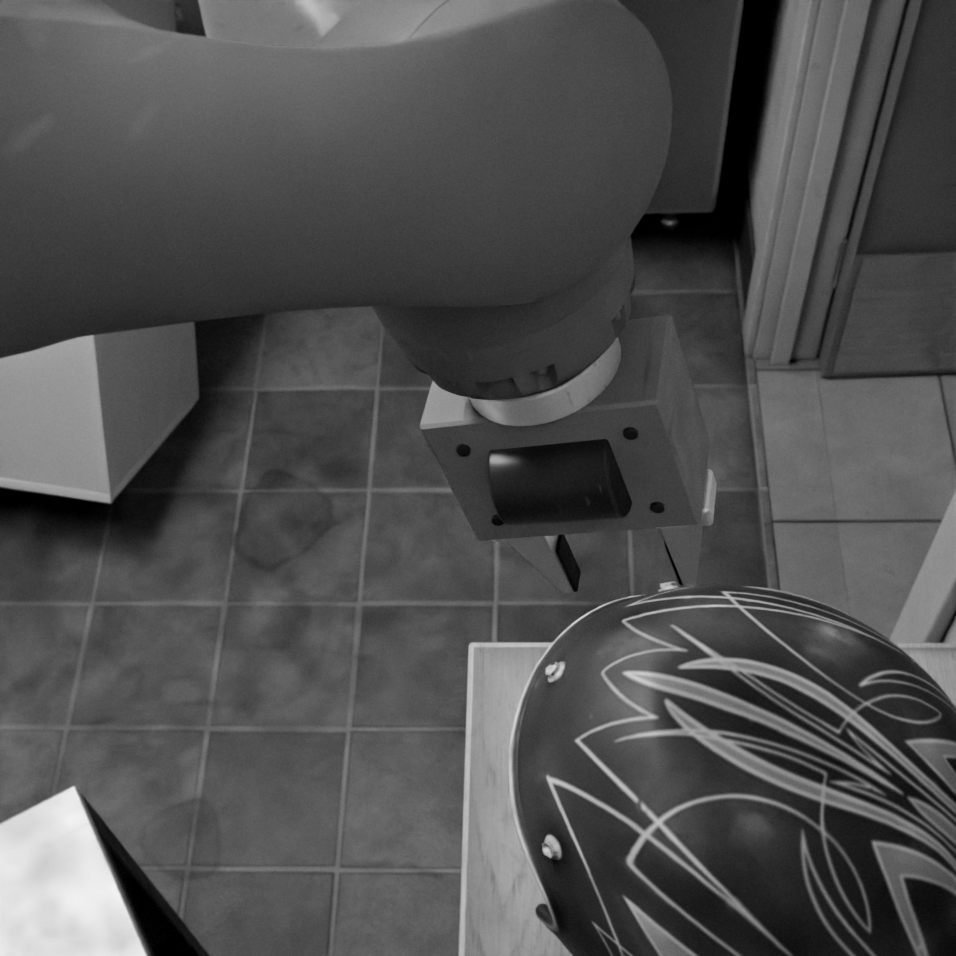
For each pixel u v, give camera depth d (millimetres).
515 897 925
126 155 367
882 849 694
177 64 367
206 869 1897
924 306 2150
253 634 2091
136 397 2077
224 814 1937
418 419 2300
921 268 2077
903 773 709
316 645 2077
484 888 929
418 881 1874
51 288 385
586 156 415
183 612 2118
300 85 374
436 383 542
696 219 2521
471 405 582
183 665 2068
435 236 403
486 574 2132
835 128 1892
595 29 406
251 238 386
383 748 1982
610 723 726
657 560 2132
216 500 2224
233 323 2430
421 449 2266
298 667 2058
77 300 391
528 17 394
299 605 2112
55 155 363
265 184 378
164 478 2254
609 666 748
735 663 724
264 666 2061
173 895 1877
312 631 2091
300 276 400
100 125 364
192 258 386
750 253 2322
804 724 704
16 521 2221
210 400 2338
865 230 2009
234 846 1911
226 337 2414
